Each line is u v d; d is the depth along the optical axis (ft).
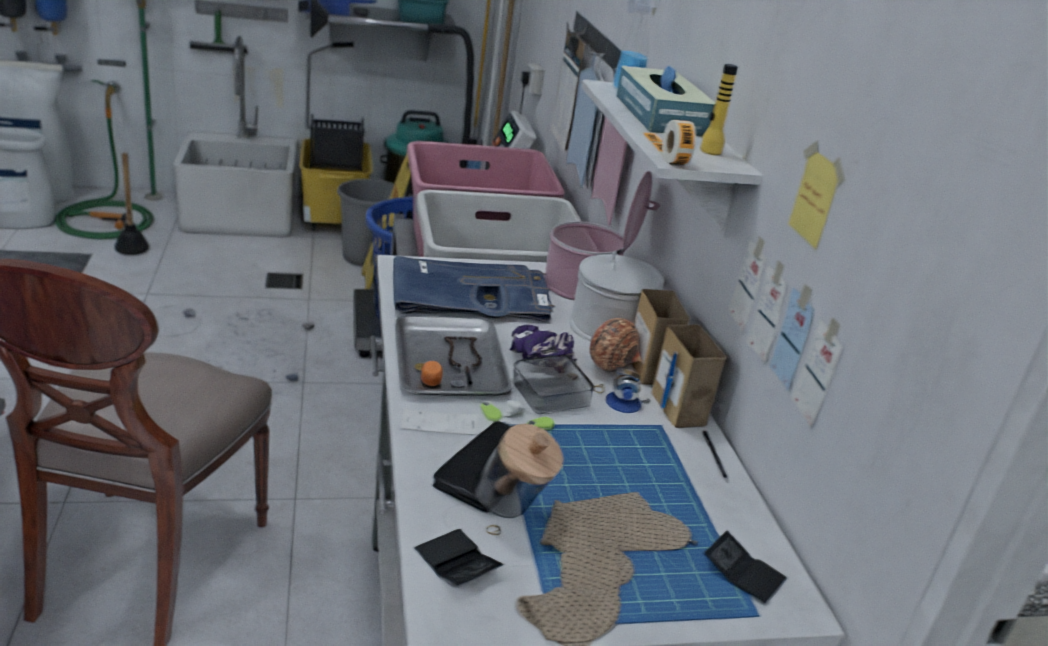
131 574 7.505
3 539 7.648
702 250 5.867
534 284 6.540
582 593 3.998
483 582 4.060
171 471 6.377
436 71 14.378
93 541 7.766
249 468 8.877
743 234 5.294
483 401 5.333
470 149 9.574
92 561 7.570
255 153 14.055
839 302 4.281
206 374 7.247
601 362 5.685
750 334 5.149
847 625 4.134
